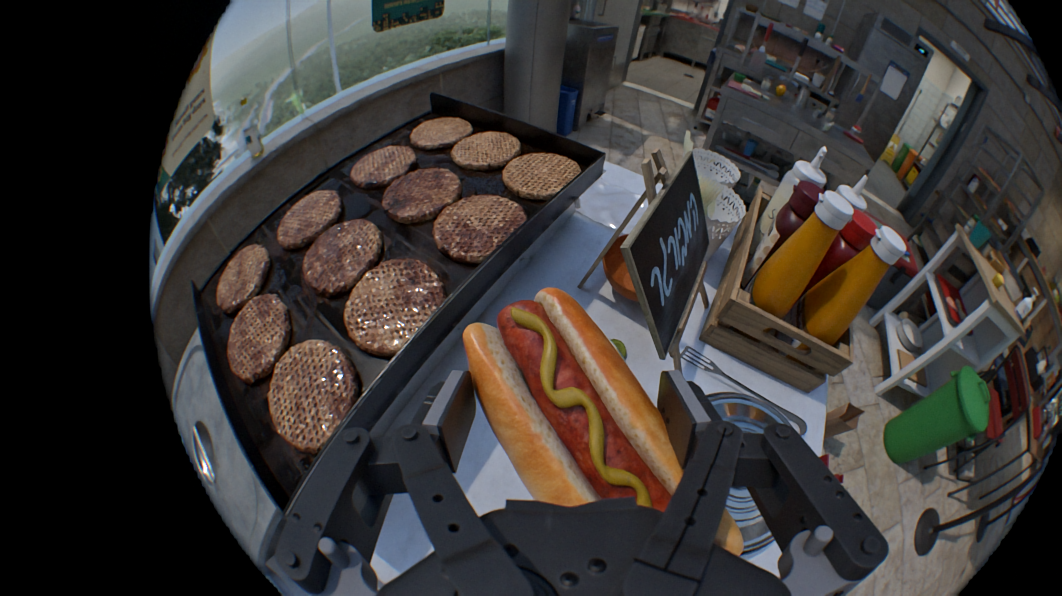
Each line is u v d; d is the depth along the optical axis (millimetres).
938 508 861
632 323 456
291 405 173
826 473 65
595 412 108
